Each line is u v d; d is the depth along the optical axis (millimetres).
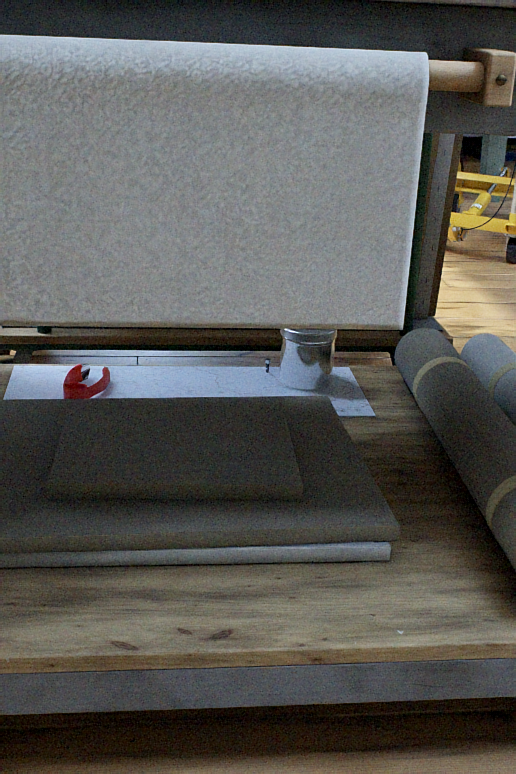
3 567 1111
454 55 804
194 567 1134
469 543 1212
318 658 1007
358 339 1896
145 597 1073
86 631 1011
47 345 1853
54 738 1094
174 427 1332
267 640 1012
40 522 1125
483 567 1162
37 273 765
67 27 764
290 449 1285
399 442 1480
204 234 768
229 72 726
